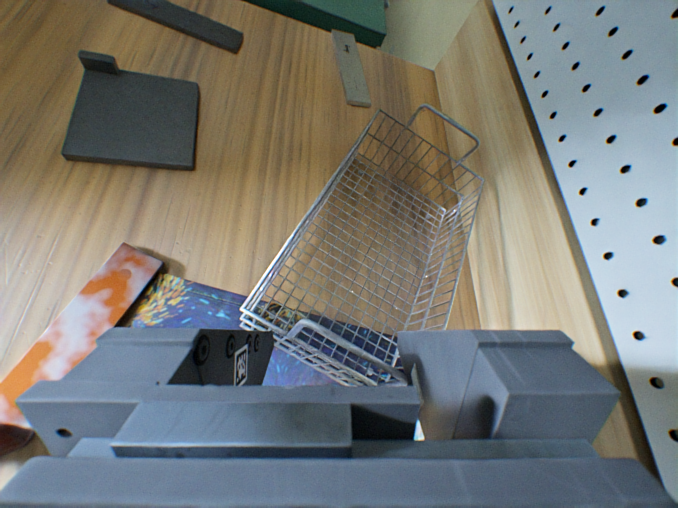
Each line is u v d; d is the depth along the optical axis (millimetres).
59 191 206
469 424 76
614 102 187
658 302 154
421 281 265
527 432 64
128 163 226
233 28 326
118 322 183
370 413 54
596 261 186
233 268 225
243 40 323
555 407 60
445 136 375
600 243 185
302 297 223
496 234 273
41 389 54
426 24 510
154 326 190
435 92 406
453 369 85
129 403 52
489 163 293
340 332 229
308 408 51
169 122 246
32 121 218
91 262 196
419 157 343
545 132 233
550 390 59
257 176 263
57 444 57
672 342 147
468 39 353
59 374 164
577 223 200
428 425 108
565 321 202
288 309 218
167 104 252
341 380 208
